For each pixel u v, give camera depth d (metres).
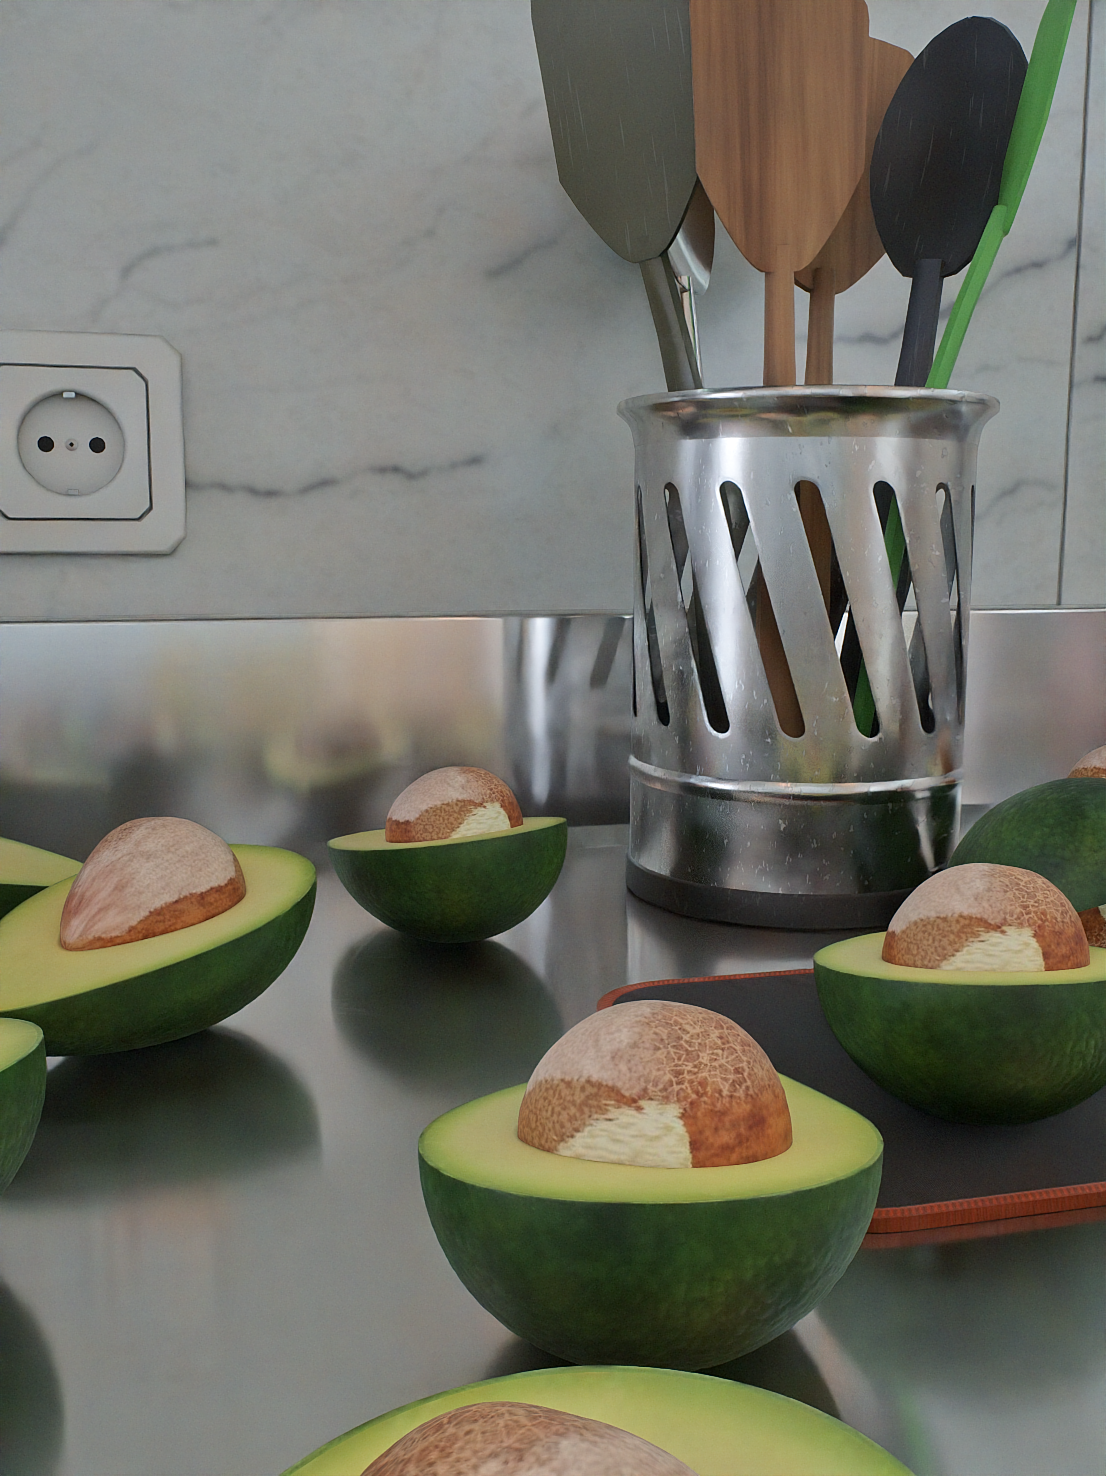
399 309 0.581
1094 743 0.685
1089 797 0.410
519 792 0.602
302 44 0.555
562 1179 0.203
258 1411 0.216
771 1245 0.198
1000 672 0.664
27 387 0.534
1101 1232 0.273
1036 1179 0.288
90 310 0.547
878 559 0.464
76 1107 0.330
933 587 0.476
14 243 0.535
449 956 0.450
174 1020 0.350
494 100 0.580
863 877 0.480
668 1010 0.226
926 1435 0.211
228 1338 0.236
